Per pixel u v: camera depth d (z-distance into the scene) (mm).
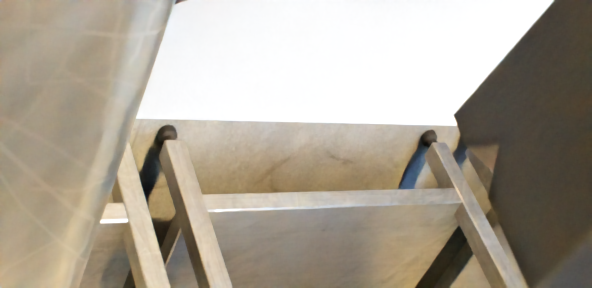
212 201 1520
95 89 53
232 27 218
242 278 1690
